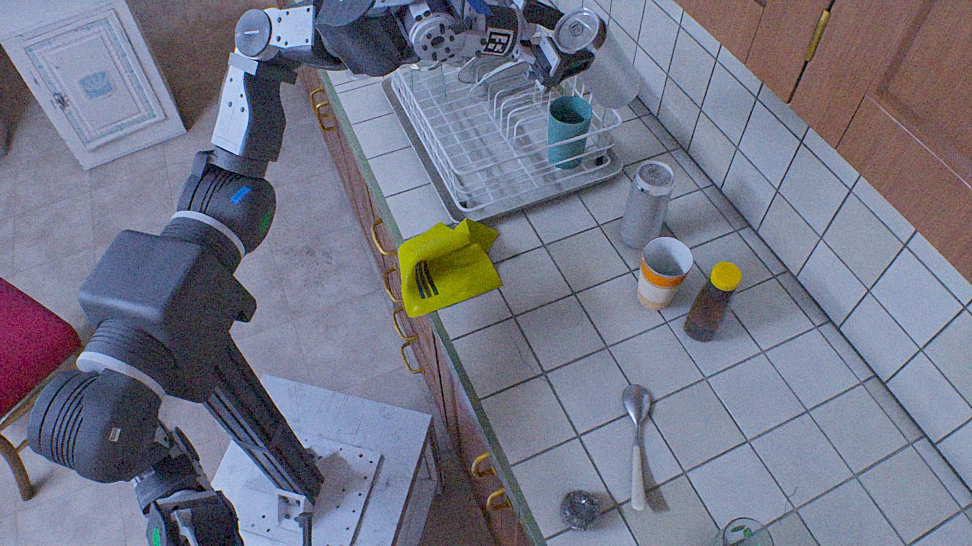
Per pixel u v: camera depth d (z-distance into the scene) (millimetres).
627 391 959
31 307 1630
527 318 1043
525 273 1095
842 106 483
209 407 913
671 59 1208
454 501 1752
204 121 2668
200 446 1839
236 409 890
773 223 1093
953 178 415
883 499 865
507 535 1281
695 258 1112
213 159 783
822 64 487
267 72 770
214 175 789
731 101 1088
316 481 1261
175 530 741
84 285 667
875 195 869
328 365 1997
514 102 1346
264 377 1452
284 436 1069
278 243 2280
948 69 394
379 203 1191
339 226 2325
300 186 2442
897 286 884
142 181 2467
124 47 2236
